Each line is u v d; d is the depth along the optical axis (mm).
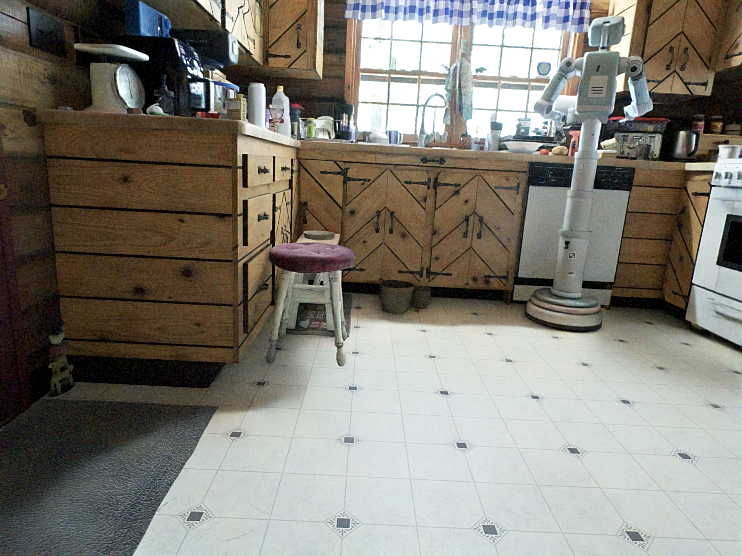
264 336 2192
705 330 2657
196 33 2019
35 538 981
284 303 2038
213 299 1611
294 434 1419
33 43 1422
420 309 2749
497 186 2746
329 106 3230
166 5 1786
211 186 1527
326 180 2738
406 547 1020
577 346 2292
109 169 1514
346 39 3140
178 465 1232
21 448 1273
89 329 1633
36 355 1529
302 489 1183
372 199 2763
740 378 2020
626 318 2802
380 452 1354
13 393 1407
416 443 1408
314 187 2747
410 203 2768
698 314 2530
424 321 2537
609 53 2317
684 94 2886
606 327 2610
